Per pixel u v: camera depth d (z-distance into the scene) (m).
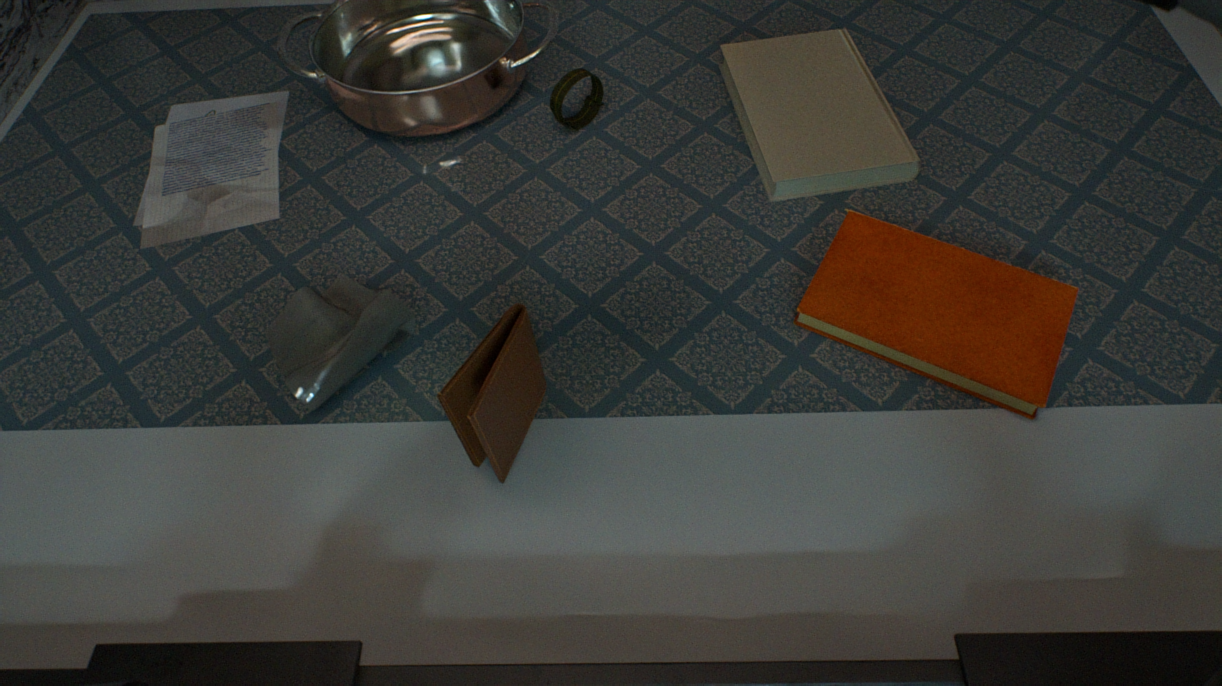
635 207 0.789
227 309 0.735
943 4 0.972
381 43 0.967
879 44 0.930
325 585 0.576
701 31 0.962
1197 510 0.578
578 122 0.861
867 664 0.490
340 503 0.614
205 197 0.826
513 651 0.542
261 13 1.033
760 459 0.619
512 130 0.869
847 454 0.618
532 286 0.734
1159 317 0.680
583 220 0.782
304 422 0.658
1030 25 0.938
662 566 0.573
